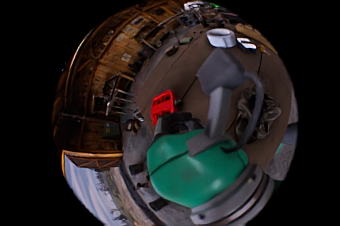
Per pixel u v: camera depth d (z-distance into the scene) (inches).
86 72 43.84
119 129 120.61
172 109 7.95
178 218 31.65
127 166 93.18
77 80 34.49
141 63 94.02
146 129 65.81
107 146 94.70
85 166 59.36
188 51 8.93
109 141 98.00
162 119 3.83
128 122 68.02
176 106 8.50
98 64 54.62
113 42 44.89
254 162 3.36
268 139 2.81
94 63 46.94
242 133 4.45
